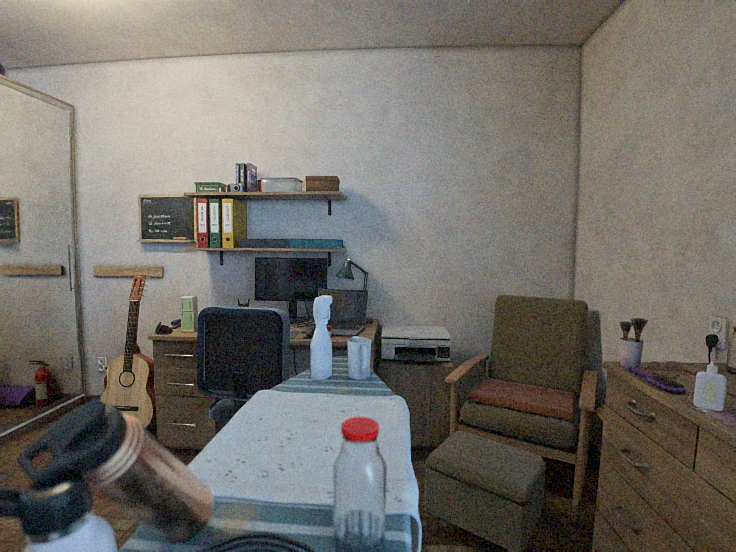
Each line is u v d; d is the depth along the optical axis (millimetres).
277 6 2114
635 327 1287
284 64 2646
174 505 415
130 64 2732
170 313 2851
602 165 2245
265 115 2683
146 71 2727
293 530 487
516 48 2518
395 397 910
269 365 1626
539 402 1942
